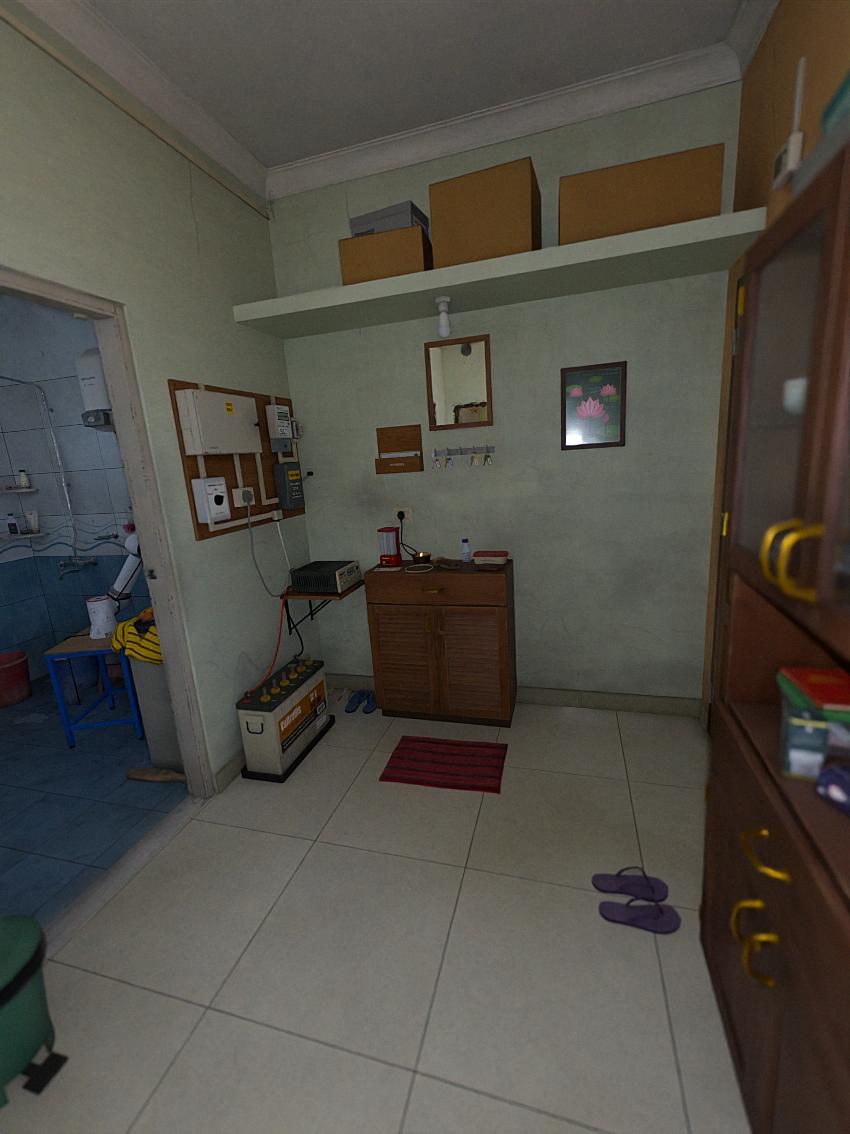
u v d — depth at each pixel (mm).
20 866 1895
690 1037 1210
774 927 862
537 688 2784
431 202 2050
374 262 2153
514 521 2612
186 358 2053
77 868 1864
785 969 837
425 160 2330
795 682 1040
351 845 1875
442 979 1378
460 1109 1107
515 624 2744
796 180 904
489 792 2106
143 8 1586
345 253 2172
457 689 2572
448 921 1545
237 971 1440
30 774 2483
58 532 3550
